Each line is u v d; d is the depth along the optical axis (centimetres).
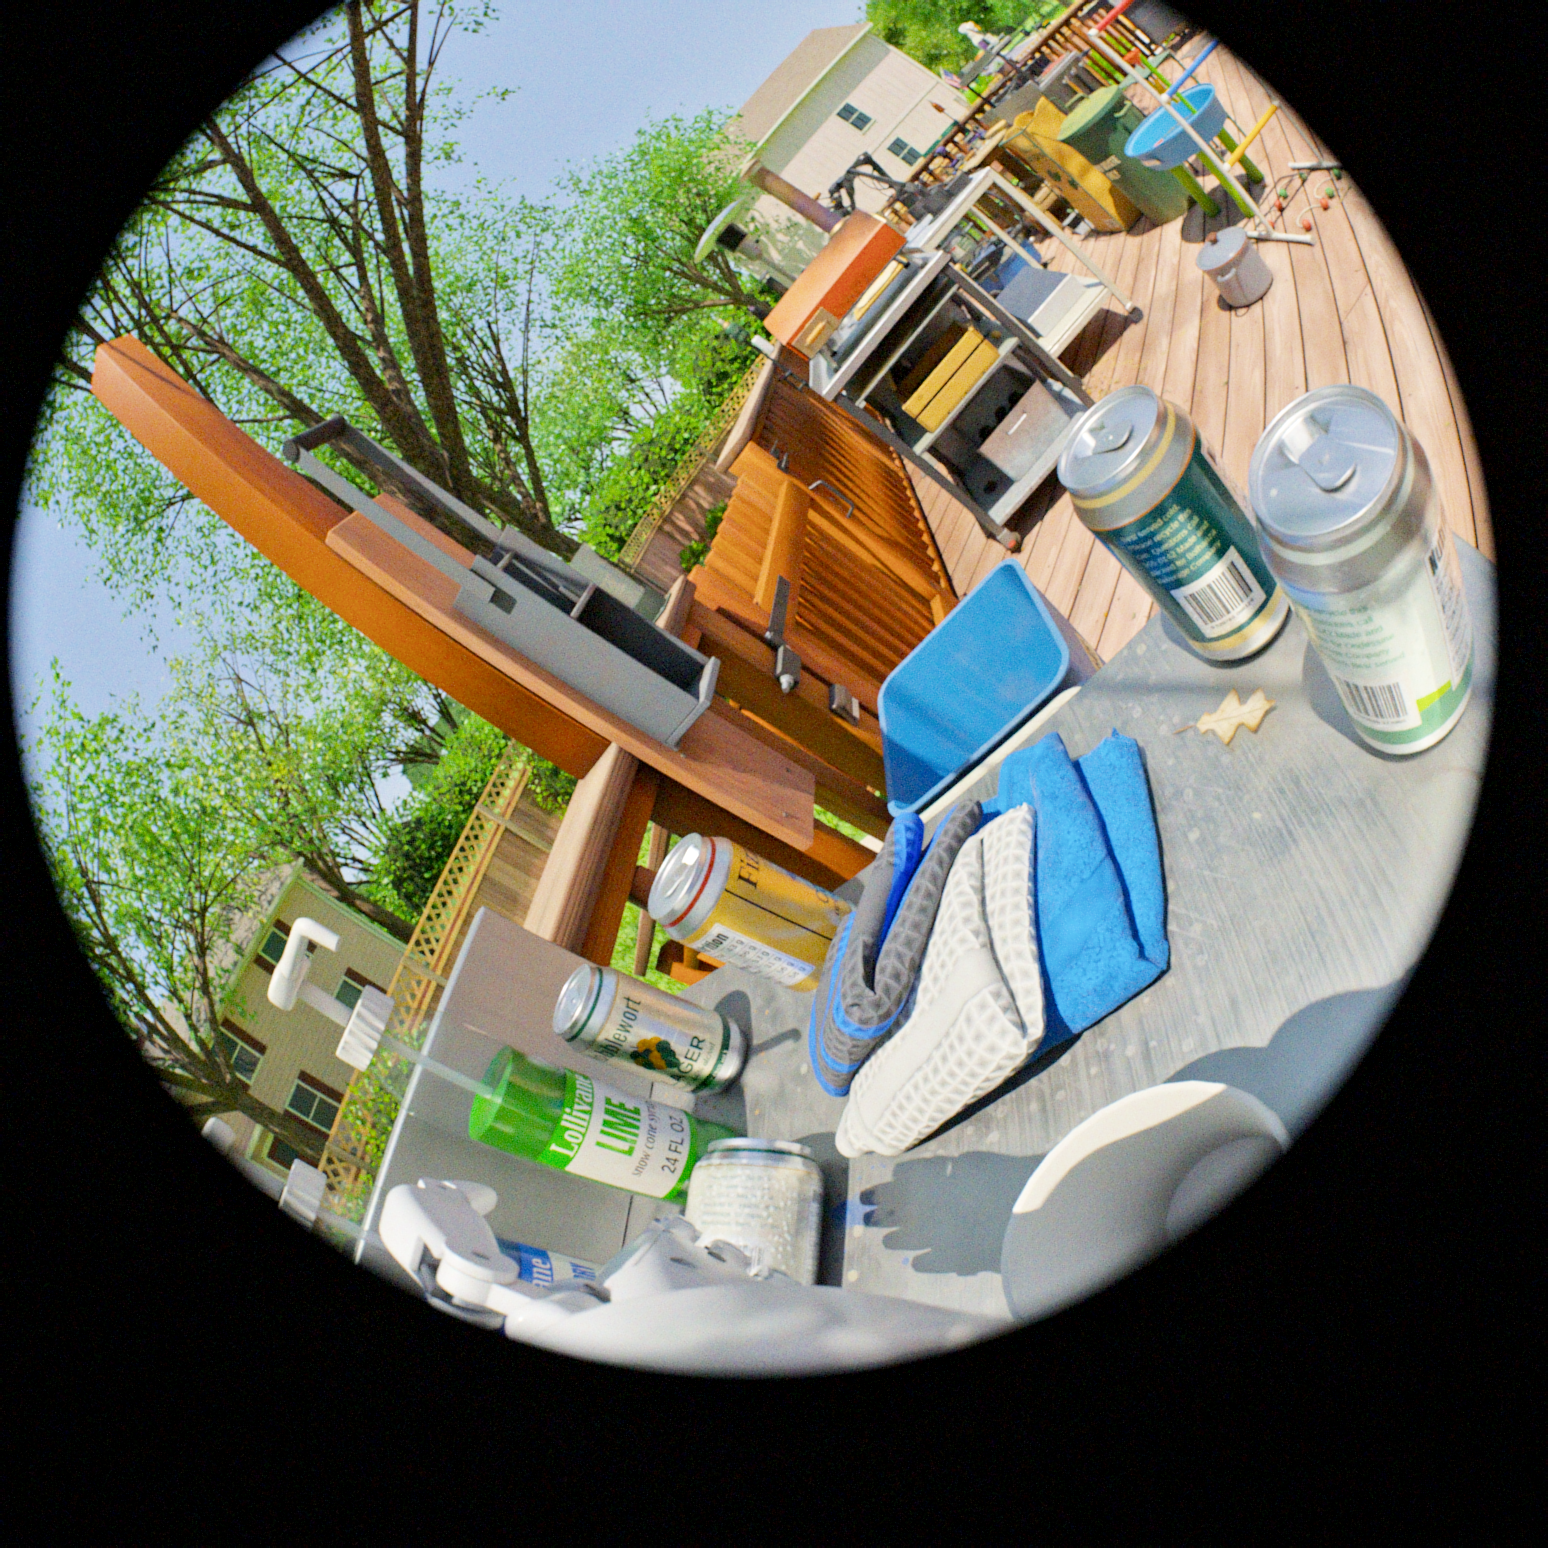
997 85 361.6
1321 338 121.7
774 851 92.2
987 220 294.8
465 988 43.0
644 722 82.2
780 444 246.1
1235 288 157.1
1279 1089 11.8
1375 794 14.9
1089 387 239.8
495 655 76.5
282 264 390.9
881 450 385.7
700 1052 37.2
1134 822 23.9
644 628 86.1
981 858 28.0
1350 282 112.5
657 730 82.6
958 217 216.9
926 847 33.7
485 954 46.4
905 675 123.5
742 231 547.8
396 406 514.2
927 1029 22.9
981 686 122.6
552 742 85.7
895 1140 22.5
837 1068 25.9
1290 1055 12.4
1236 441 145.5
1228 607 22.2
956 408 205.0
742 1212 21.4
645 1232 11.7
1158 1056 17.2
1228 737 23.0
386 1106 383.0
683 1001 40.1
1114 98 198.3
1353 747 16.8
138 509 592.7
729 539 159.8
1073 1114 18.5
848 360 202.0
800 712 125.0
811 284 196.9
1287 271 143.6
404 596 73.6
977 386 200.2
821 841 96.6
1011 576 111.4
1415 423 83.6
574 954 51.7
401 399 617.0
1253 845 19.3
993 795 36.0
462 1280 6.4
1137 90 400.0
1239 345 158.5
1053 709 79.4
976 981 21.5
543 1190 33.2
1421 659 11.1
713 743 90.0
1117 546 23.2
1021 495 217.1
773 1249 19.6
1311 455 12.6
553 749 86.3
